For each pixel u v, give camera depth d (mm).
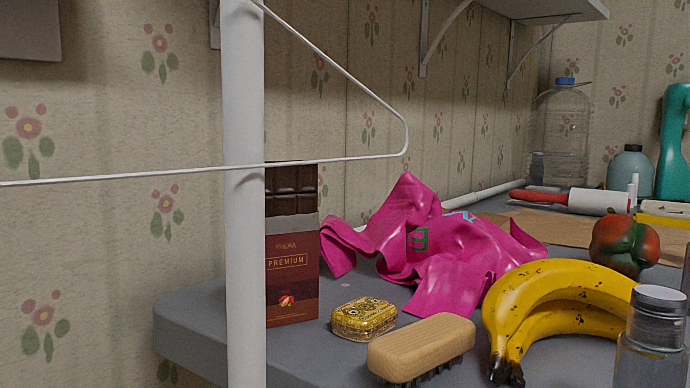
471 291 475
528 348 398
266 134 646
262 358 278
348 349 408
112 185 488
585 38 1462
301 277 451
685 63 1326
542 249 613
